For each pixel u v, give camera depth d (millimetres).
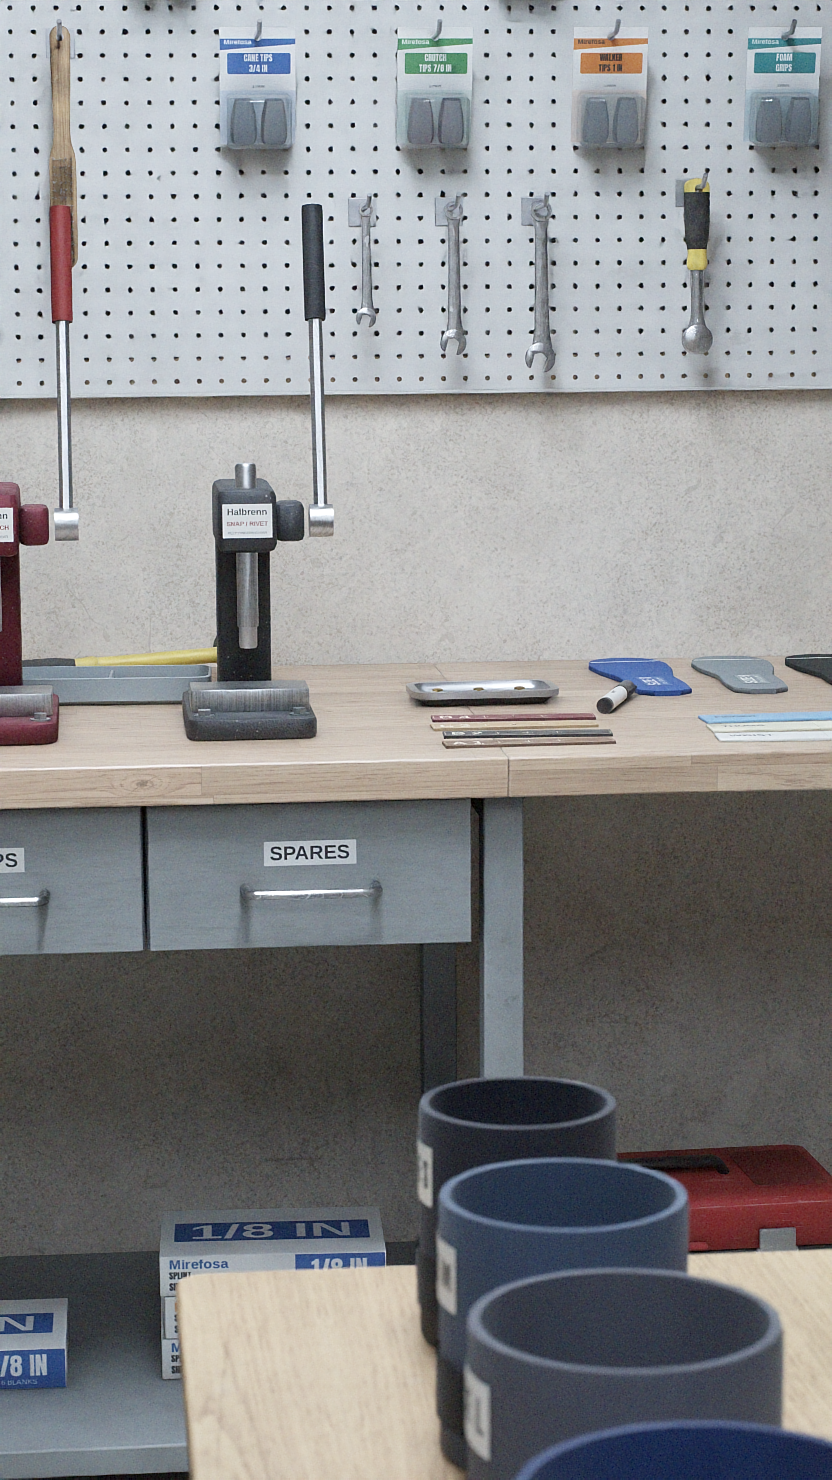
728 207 3727
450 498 3769
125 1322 3592
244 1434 1746
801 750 3140
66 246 3297
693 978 3891
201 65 3642
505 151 3691
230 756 3125
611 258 3723
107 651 3757
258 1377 1833
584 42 3633
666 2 3683
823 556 3825
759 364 3760
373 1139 3883
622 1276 1579
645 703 3453
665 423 3781
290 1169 3879
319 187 3677
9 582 3320
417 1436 1742
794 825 3874
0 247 3651
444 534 3775
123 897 3119
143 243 3667
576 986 3878
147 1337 3543
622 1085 3904
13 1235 3857
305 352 3705
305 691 3267
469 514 3775
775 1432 1368
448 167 3688
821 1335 1896
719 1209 3433
